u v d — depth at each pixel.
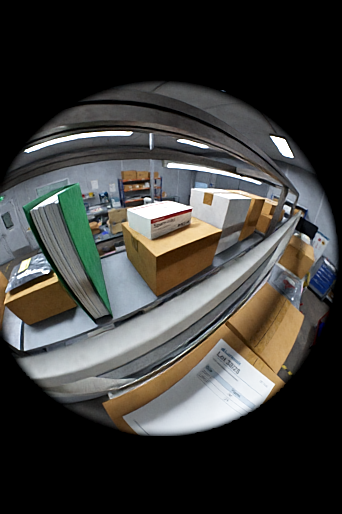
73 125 0.060
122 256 0.533
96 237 2.488
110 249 3.179
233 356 0.162
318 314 1.507
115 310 0.334
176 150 4.296
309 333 1.276
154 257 0.285
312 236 0.878
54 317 0.289
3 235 2.405
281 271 0.482
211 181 4.678
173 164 0.507
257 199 0.526
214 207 0.450
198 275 0.450
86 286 0.228
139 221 0.337
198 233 0.371
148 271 0.350
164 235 0.355
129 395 0.121
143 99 0.066
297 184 2.031
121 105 0.067
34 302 0.233
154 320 0.084
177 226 0.384
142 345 0.074
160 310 0.091
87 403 0.825
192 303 0.096
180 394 0.123
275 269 0.495
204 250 0.395
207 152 4.168
